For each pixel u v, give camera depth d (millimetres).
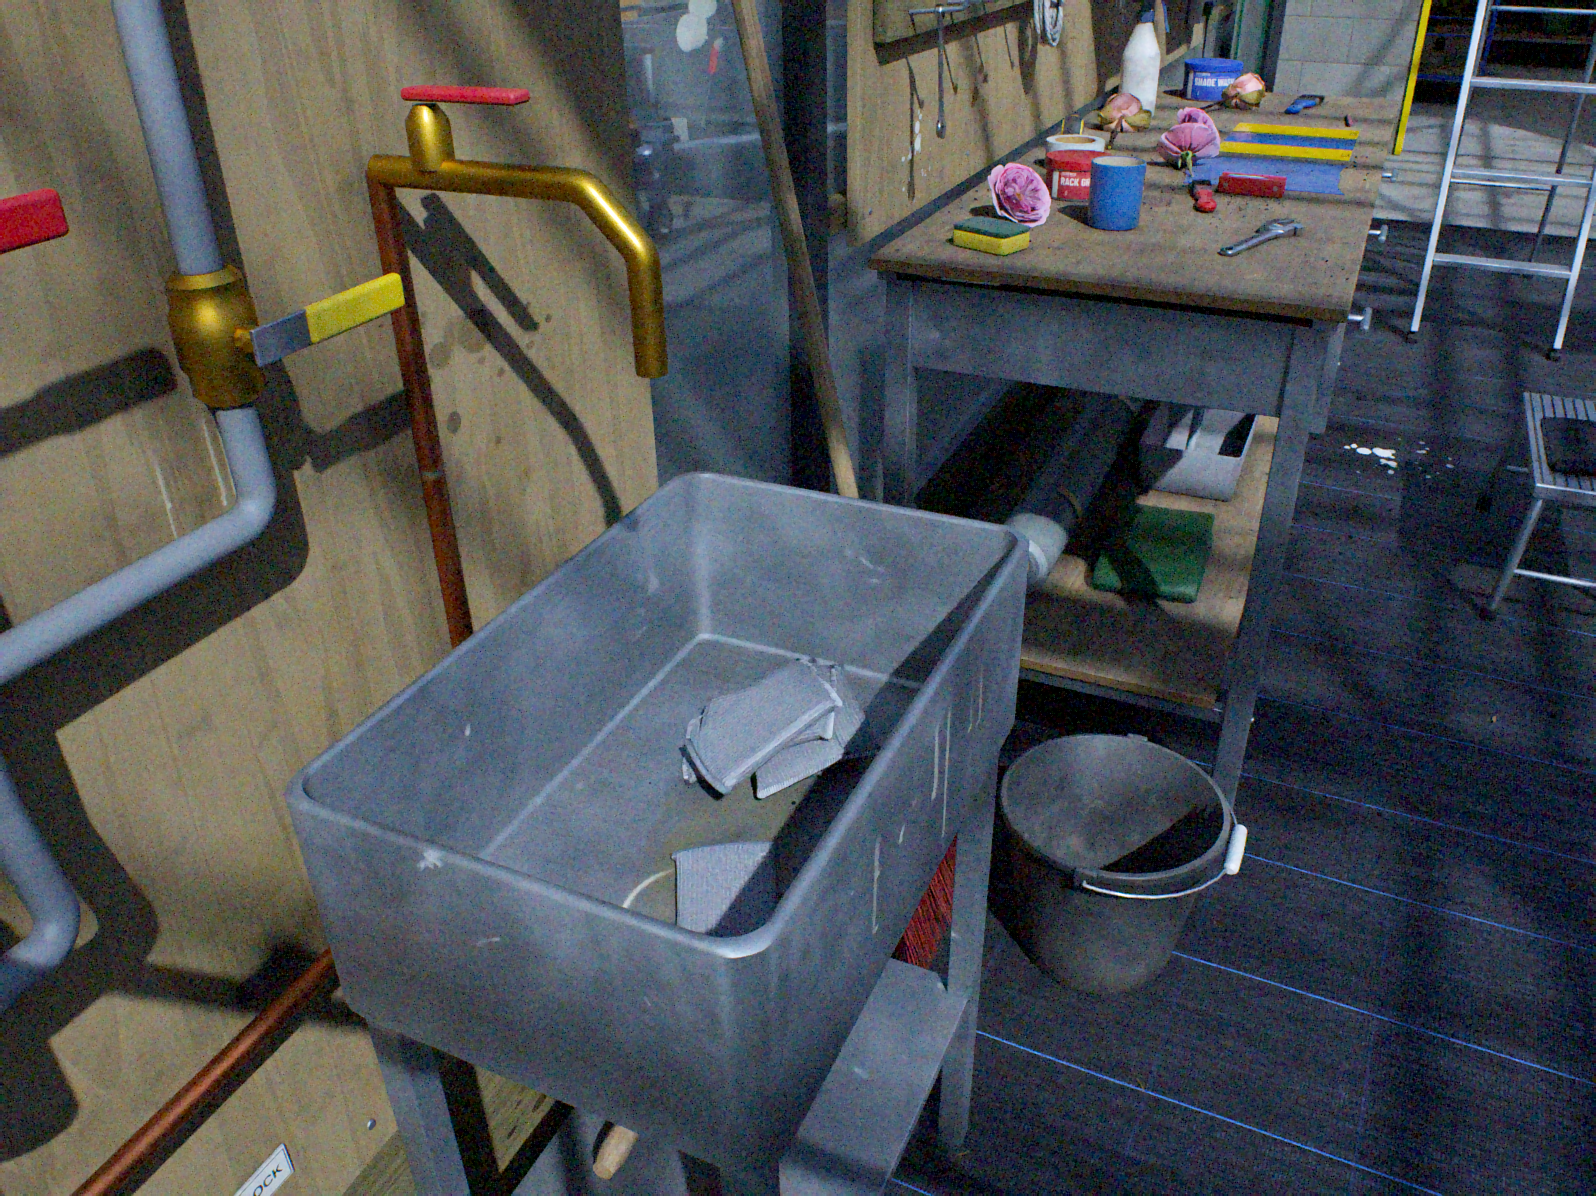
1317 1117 1511
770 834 1042
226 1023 907
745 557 1245
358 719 976
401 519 976
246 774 879
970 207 2001
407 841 761
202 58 730
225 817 868
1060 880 1580
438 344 972
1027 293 1707
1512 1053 1582
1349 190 2079
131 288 719
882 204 1766
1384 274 4658
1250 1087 1552
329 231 849
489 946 771
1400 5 6313
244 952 910
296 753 920
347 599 938
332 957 934
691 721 1166
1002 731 1138
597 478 1226
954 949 1333
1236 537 2324
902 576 1175
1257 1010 1657
